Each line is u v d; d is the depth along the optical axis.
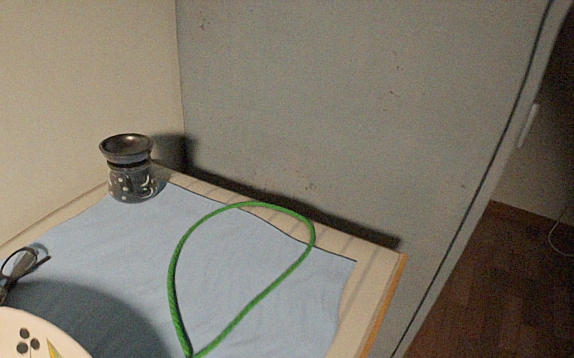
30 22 0.439
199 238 0.532
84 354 0.301
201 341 0.399
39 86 0.493
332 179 0.686
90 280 0.454
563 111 1.535
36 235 0.509
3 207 0.502
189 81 0.720
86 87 0.568
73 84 0.545
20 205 0.530
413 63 0.520
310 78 0.602
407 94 0.546
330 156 0.662
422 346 1.268
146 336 0.397
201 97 0.727
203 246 0.519
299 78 0.611
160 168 0.685
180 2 0.637
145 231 0.536
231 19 0.611
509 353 1.235
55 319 0.398
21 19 0.426
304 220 0.577
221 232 0.546
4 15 0.408
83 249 0.496
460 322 1.360
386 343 0.857
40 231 0.517
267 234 0.549
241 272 0.485
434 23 0.480
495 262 1.645
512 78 0.469
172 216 0.568
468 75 0.494
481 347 1.263
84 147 0.607
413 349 1.256
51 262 0.470
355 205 0.693
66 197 0.608
